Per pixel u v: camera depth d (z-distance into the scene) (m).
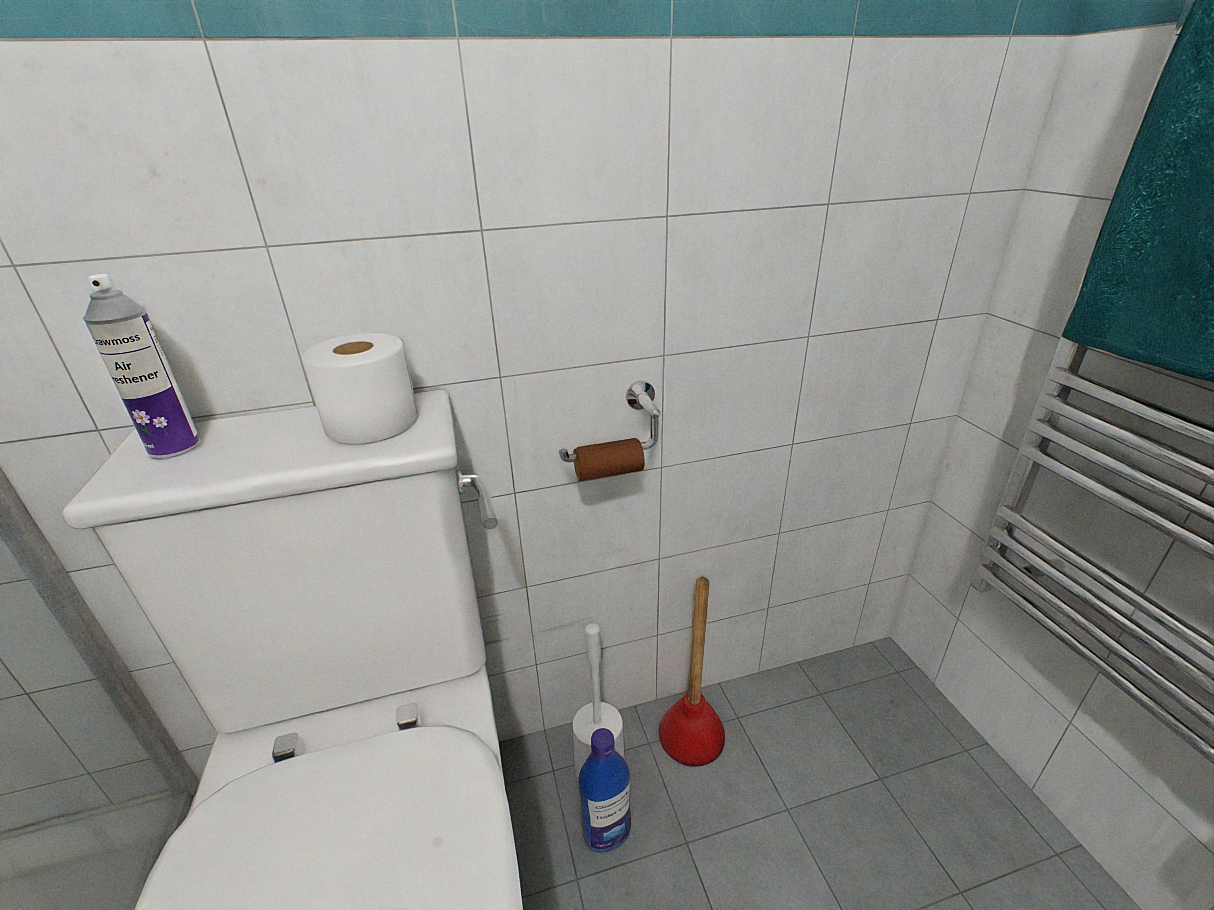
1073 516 0.952
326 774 0.700
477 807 0.665
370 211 0.708
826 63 0.771
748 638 1.297
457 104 0.681
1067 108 0.862
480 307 0.798
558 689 1.206
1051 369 0.867
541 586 1.062
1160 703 0.795
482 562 1.001
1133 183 0.703
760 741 1.218
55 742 0.939
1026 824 1.065
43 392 0.704
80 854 0.988
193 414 0.762
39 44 0.566
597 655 1.004
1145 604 0.786
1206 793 0.832
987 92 0.850
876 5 0.754
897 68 0.799
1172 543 0.822
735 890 0.988
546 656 1.151
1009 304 1.000
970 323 1.046
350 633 0.770
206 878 0.608
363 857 0.620
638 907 0.971
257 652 0.744
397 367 0.681
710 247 0.847
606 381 0.903
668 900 0.978
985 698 1.189
